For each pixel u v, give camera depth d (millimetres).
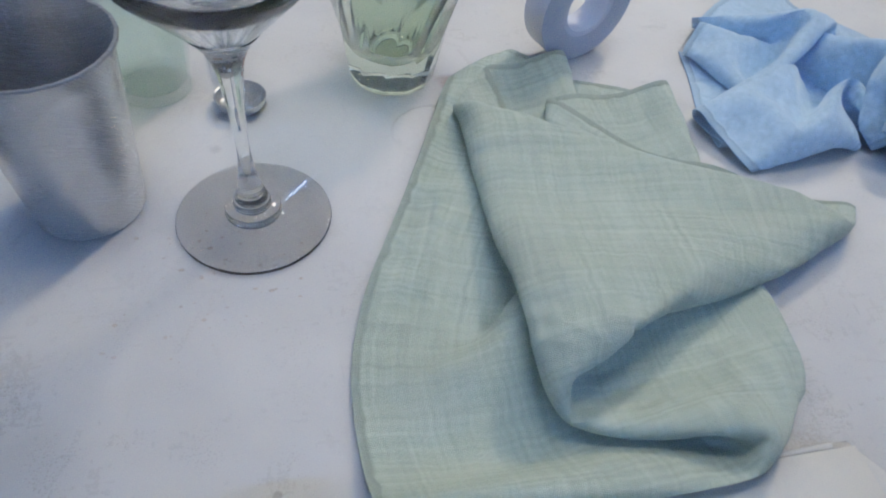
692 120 446
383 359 317
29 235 350
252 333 323
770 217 362
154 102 421
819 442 308
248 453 286
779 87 434
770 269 345
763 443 277
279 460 285
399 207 375
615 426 286
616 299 294
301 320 329
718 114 427
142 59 446
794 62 448
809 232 358
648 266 316
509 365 303
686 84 470
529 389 302
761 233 353
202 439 289
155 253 348
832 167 426
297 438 292
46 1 319
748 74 474
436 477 274
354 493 279
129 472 278
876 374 333
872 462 294
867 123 429
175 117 414
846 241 387
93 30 323
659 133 424
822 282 367
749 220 359
